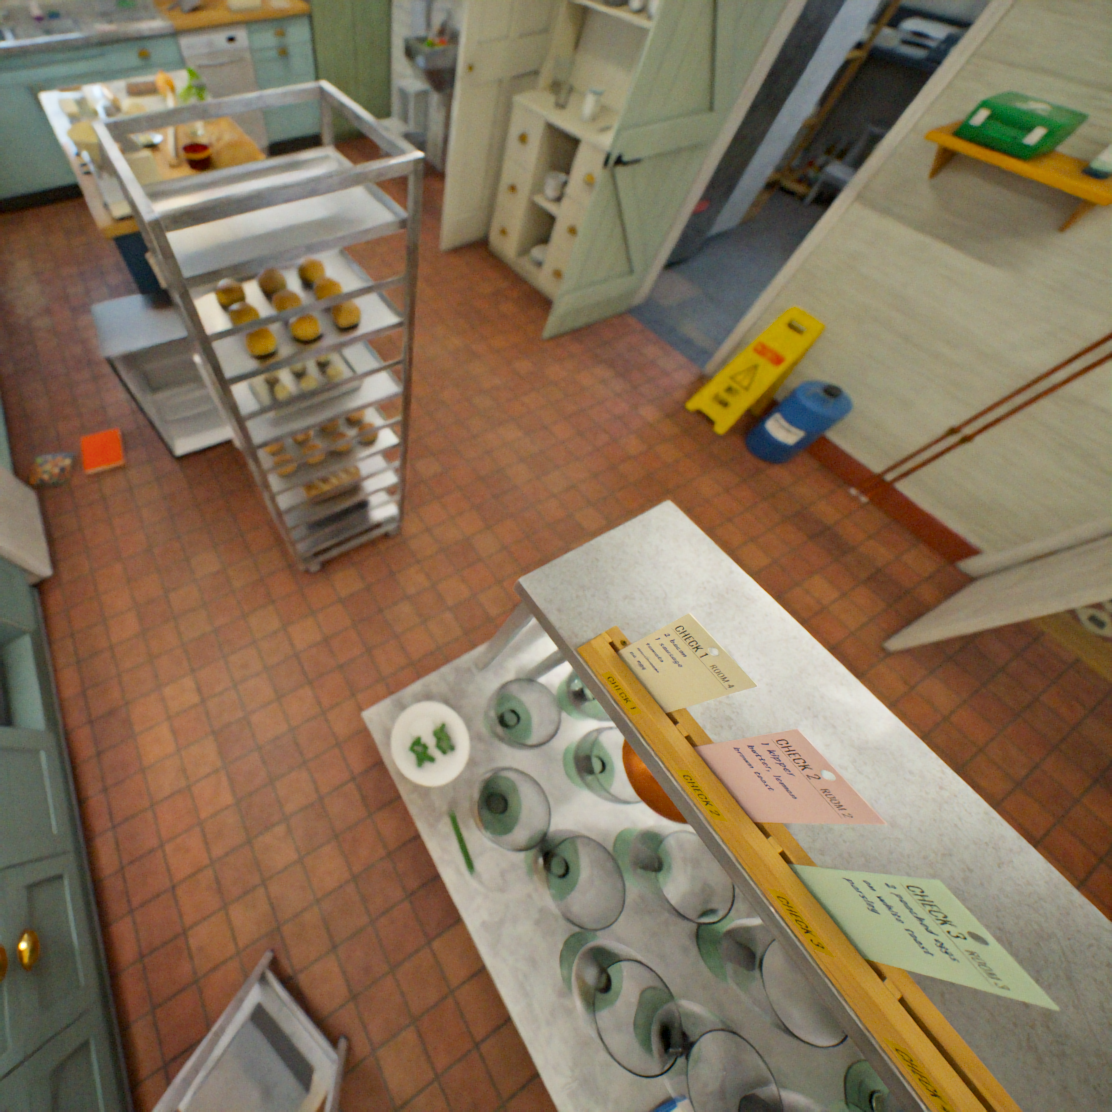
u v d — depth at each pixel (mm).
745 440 2497
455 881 776
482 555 2136
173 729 1745
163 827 1586
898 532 2220
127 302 1940
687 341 2935
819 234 2040
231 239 920
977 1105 292
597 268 2602
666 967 723
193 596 2020
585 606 501
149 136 2263
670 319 3048
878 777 419
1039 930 365
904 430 2089
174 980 1389
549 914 755
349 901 1488
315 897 1492
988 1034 335
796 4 1895
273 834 1578
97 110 2398
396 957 1420
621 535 547
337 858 1545
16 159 3420
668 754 409
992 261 1669
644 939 740
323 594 2030
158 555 2121
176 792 1639
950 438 1968
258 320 959
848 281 2036
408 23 3668
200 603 2003
